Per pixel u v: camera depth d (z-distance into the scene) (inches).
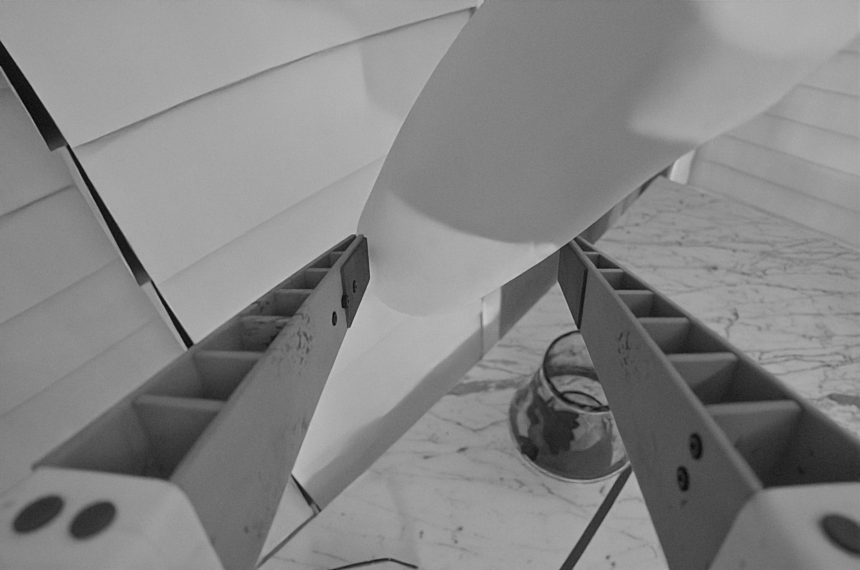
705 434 2.06
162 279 12.21
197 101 11.13
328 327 4.04
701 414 2.15
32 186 16.88
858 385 23.65
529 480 21.75
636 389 3.03
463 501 21.18
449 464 22.71
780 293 29.83
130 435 2.27
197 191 12.10
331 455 23.57
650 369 2.80
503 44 2.45
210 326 14.36
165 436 2.38
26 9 7.62
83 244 19.52
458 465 22.64
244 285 14.84
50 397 21.09
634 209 38.50
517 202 3.29
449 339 27.46
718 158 59.47
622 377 3.32
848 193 49.53
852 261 31.78
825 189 51.22
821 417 2.05
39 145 16.57
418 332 24.77
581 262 4.55
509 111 2.64
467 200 3.58
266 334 3.34
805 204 54.06
